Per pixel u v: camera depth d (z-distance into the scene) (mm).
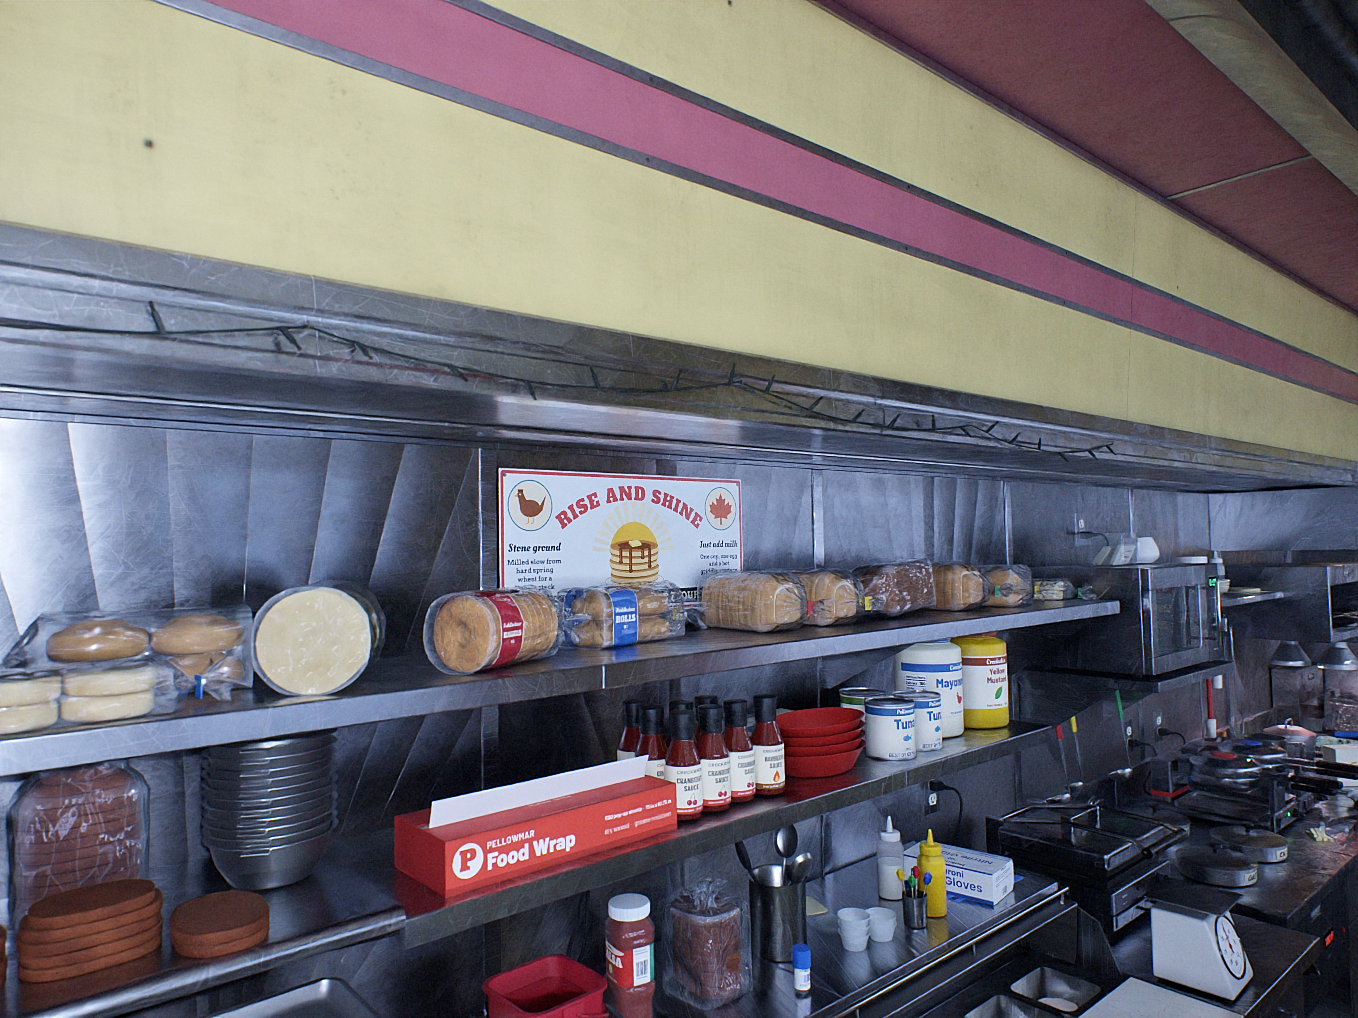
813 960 1639
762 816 1452
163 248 835
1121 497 3216
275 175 908
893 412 1564
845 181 1491
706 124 1286
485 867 1159
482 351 1044
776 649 1522
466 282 1050
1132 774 3108
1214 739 3616
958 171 1707
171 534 1234
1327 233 2623
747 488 1974
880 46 1540
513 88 1081
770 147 1373
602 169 1170
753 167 1350
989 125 1773
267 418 1184
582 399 1140
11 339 759
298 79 920
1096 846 2115
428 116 1012
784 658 1534
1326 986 2358
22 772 844
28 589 1126
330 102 941
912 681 1989
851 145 1498
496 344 1076
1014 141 1836
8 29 764
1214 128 1932
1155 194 2280
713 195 1299
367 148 968
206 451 1268
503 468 1567
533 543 1599
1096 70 1683
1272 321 2915
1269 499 3592
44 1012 823
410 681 1156
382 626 1421
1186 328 2453
